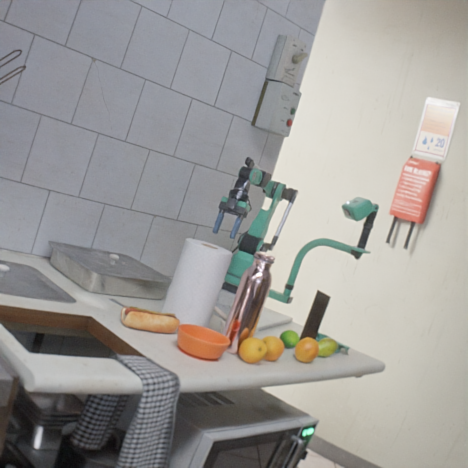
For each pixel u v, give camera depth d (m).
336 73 3.644
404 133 3.210
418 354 2.749
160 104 2.039
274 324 1.886
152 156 2.048
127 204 2.009
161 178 2.084
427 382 2.656
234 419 1.472
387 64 3.408
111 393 1.075
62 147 1.828
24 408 1.495
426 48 3.253
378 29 3.516
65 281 1.663
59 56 1.781
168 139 2.081
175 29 2.036
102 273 1.627
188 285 1.525
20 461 1.250
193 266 1.531
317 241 1.911
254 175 1.797
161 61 2.018
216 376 1.267
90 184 1.908
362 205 1.790
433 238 2.909
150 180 2.056
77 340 1.947
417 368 2.724
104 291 1.656
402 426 2.650
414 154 3.131
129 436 1.117
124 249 2.025
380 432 2.720
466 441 2.373
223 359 1.404
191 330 1.446
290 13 2.375
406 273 2.953
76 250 1.822
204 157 2.195
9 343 1.063
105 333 1.377
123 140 1.966
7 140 1.709
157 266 2.126
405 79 3.298
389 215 3.129
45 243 1.829
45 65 1.755
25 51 1.709
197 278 1.523
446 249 2.839
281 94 2.261
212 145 2.211
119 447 1.262
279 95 2.257
